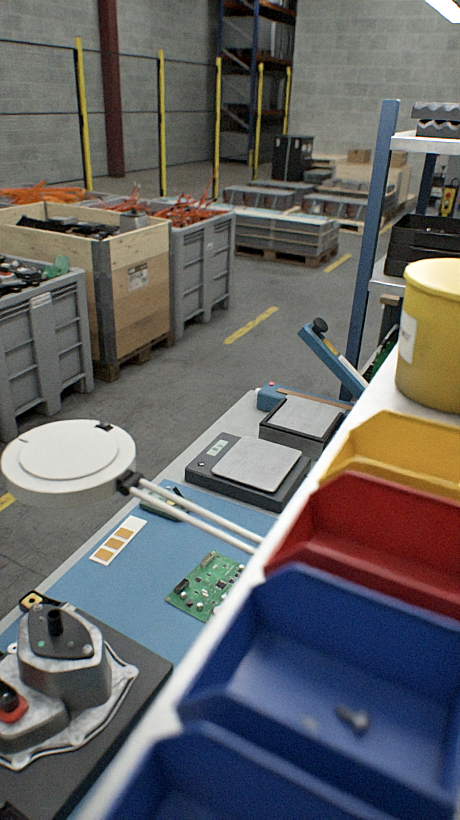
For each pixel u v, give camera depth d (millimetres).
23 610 1011
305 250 6560
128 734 830
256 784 279
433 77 10063
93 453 796
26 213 4296
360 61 10470
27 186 5803
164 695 375
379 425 585
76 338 3483
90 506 2689
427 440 568
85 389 3662
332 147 11317
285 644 408
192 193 11013
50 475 747
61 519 2601
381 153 1418
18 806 720
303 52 10836
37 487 731
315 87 10998
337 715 363
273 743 298
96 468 765
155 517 1269
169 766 312
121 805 287
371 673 388
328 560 393
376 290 1571
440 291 663
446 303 665
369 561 485
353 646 385
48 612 823
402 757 341
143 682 877
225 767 285
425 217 1727
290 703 369
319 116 11185
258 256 6852
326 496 498
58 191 5317
